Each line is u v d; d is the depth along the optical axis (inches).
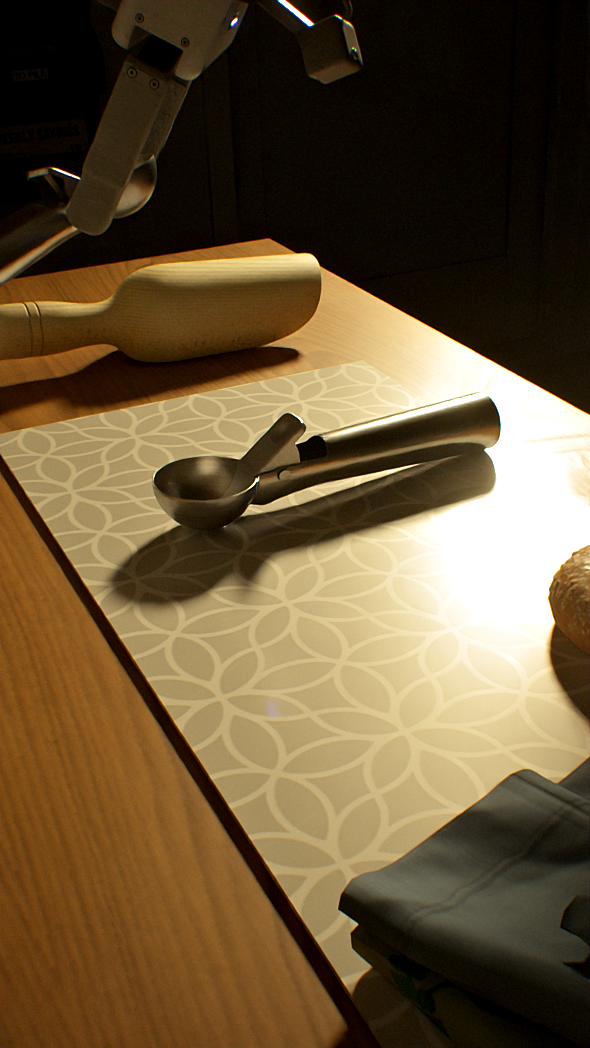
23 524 25.33
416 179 123.28
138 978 14.86
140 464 27.36
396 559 23.22
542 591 22.02
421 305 128.98
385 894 14.67
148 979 14.84
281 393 30.70
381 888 14.80
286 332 33.95
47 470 27.28
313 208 119.89
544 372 128.85
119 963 15.07
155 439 28.53
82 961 15.12
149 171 27.66
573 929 13.42
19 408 30.84
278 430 24.82
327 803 17.29
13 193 100.10
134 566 23.37
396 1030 13.90
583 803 16.26
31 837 17.10
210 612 21.83
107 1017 14.37
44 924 15.68
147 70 24.38
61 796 17.84
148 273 32.75
